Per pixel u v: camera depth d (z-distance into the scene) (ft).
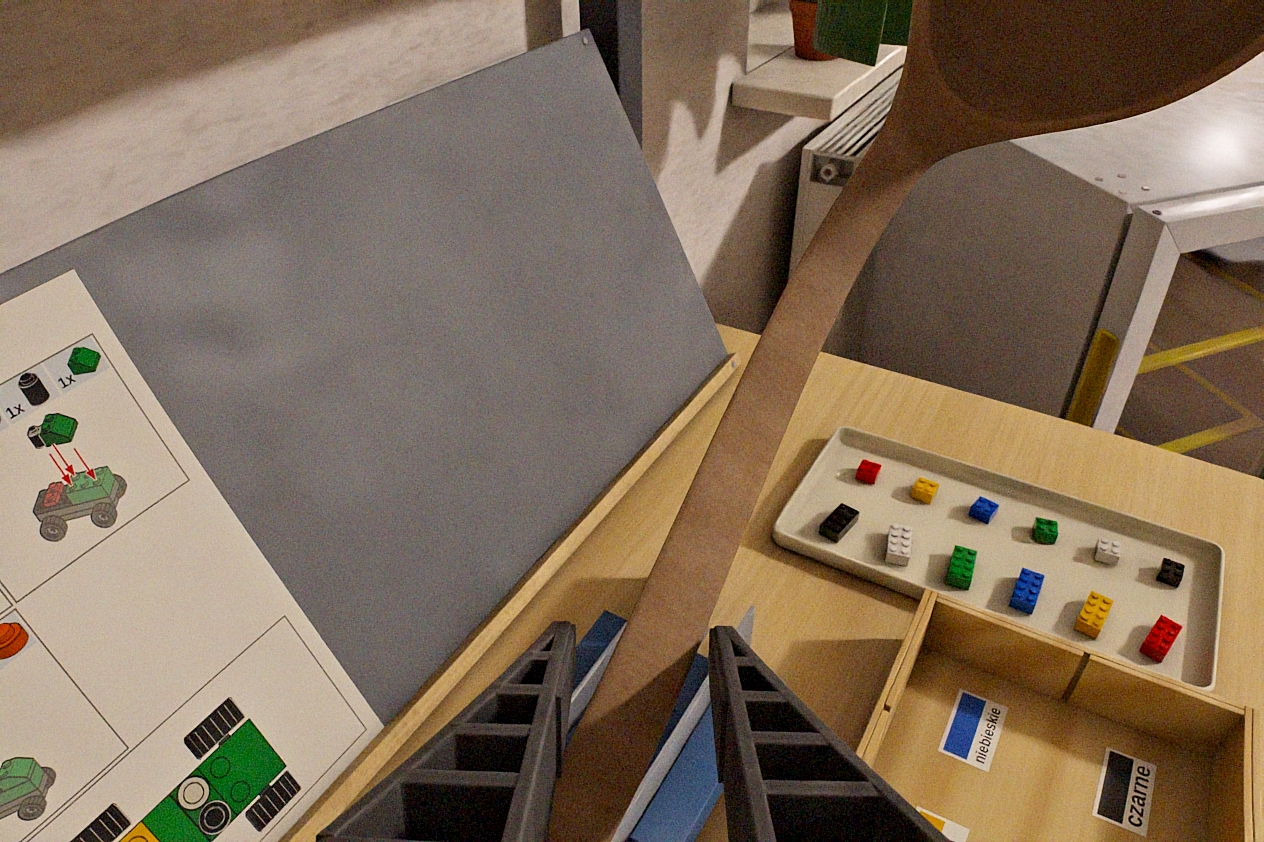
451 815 0.418
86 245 1.351
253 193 1.583
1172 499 2.214
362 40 1.932
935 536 2.110
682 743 1.559
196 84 1.617
